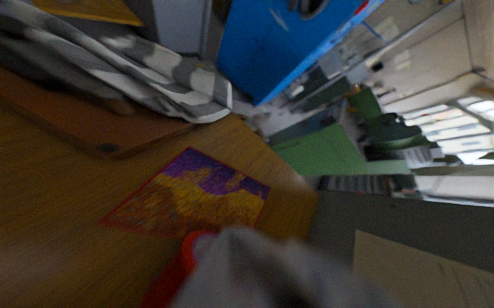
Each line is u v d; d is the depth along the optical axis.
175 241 0.134
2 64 0.090
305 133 0.676
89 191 0.110
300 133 0.739
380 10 2.416
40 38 0.080
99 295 0.098
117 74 0.114
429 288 0.140
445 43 2.350
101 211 0.111
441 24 2.228
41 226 0.092
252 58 1.128
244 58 1.160
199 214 0.154
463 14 2.047
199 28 1.029
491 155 1.089
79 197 0.106
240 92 1.580
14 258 0.083
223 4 1.657
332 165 0.741
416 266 0.157
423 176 1.434
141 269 0.114
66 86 0.103
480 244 0.145
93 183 0.113
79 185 0.108
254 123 0.500
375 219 0.226
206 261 0.053
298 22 0.810
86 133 0.104
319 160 0.765
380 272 0.170
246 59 1.158
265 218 0.213
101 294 0.098
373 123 0.679
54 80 0.093
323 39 0.814
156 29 0.862
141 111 0.132
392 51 2.729
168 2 0.766
